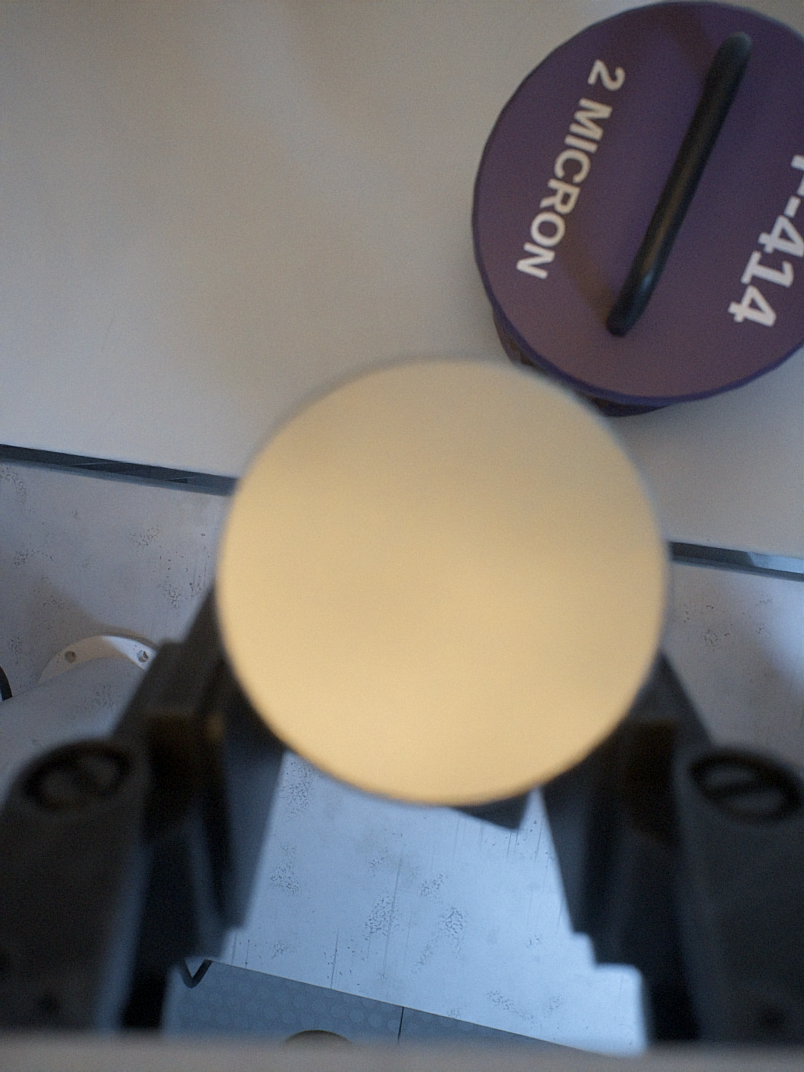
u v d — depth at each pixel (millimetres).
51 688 499
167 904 74
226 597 71
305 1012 1356
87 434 384
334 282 356
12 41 369
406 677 69
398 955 570
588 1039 553
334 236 354
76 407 383
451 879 557
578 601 69
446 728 68
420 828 557
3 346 386
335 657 70
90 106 366
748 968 53
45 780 73
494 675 69
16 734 434
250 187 358
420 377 73
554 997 554
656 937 74
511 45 333
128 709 90
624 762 76
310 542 71
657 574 69
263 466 73
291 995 1357
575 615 69
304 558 71
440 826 554
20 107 371
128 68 361
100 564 576
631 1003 545
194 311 368
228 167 358
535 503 71
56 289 378
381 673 69
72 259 375
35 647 592
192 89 357
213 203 361
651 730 75
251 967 590
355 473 72
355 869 568
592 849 82
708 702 515
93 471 615
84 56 364
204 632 90
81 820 66
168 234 366
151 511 565
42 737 444
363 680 69
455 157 342
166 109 360
